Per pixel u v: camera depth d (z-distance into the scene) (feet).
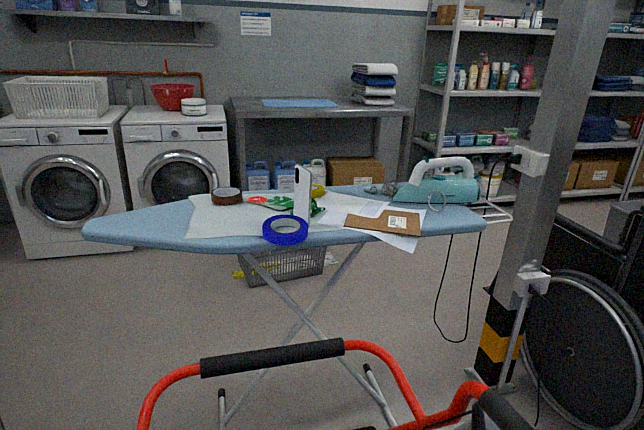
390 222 3.848
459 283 8.218
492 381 5.645
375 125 11.167
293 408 5.364
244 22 9.480
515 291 5.004
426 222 3.908
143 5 8.369
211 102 9.990
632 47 12.446
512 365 5.619
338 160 10.561
